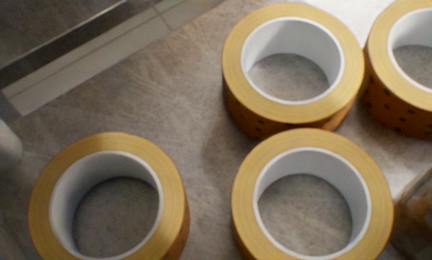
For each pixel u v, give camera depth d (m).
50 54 0.502
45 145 0.443
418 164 0.422
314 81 0.458
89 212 0.416
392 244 0.395
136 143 0.386
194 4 0.773
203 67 0.469
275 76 0.462
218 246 0.400
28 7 0.506
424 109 0.388
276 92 0.455
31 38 0.490
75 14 0.500
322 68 0.460
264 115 0.391
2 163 0.423
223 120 0.446
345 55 0.410
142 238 0.406
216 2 0.772
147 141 0.386
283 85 0.458
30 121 0.453
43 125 0.451
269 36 0.443
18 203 0.422
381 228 0.351
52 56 0.506
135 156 0.381
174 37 0.484
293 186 0.418
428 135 0.422
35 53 0.489
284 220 0.407
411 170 0.420
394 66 0.403
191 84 0.462
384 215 0.355
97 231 0.409
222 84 0.438
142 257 0.350
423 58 0.463
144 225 0.410
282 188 0.418
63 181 0.378
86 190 0.420
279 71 0.464
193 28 0.487
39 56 0.496
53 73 0.733
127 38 0.752
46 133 0.448
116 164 0.403
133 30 0.758
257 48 0.448
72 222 0.413
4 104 0.535
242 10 0.494
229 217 0.410
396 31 0.433
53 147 0.442
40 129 0.449
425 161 0.422
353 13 0.487
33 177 0.431
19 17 0.501
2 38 0.492
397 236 0.395
